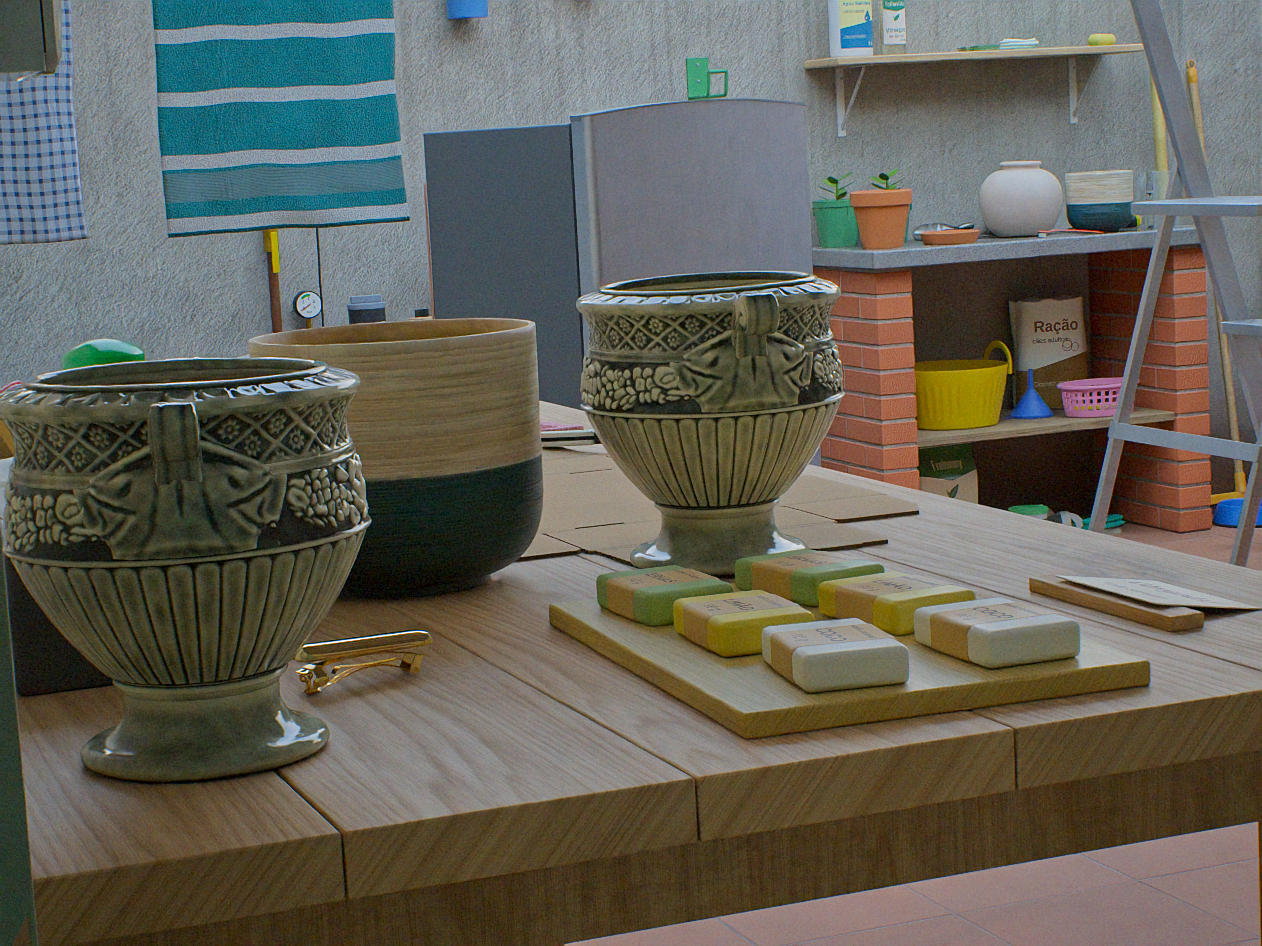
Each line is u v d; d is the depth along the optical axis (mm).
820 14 6457
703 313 1422
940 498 1740
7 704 670
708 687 1134
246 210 4404
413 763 1073
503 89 6168
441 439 1424
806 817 1044
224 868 955
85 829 996
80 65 5789
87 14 5783
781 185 4443
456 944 1061
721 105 4333
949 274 6677
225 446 1026
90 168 5823
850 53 6346
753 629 1195
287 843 963
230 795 1036
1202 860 3704
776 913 3565
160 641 1044
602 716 1141
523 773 1046
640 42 6286
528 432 1471
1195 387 6503
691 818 1025
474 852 992
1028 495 6837
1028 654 1142
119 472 1019
